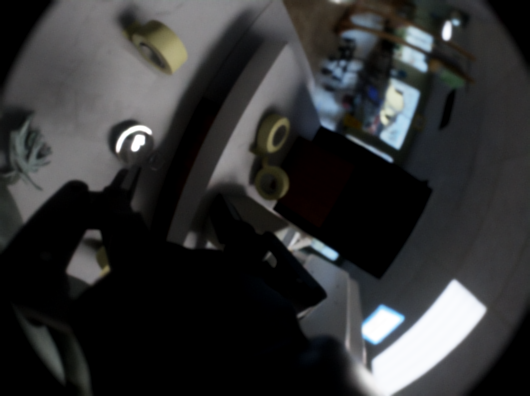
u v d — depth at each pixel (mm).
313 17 1335
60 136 80
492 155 838
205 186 205
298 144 350
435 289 1019
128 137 138
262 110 213
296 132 335
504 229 496
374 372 883
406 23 1359
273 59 176
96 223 54
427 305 984
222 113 201
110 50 82
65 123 80
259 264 73
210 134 207
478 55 1007
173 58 104
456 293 733
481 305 414
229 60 199
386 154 5167
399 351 864
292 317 59
